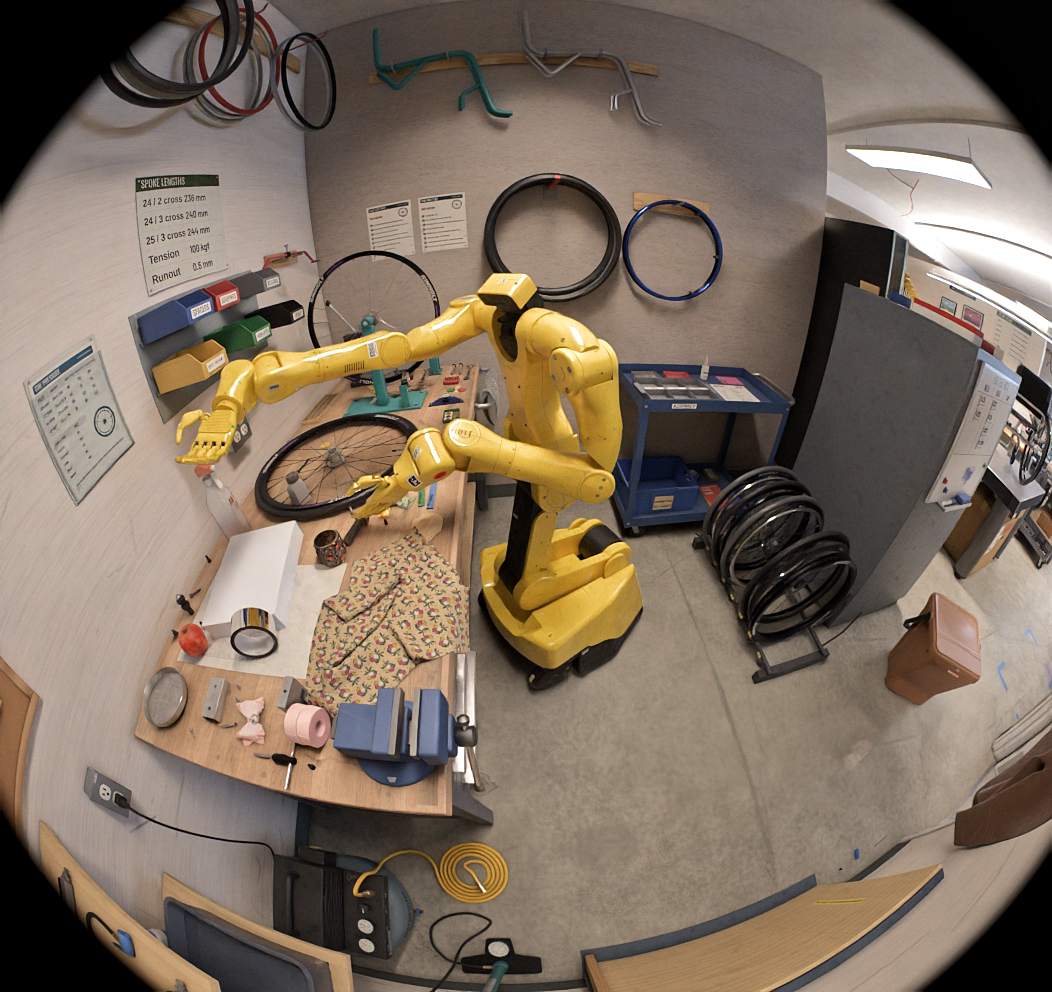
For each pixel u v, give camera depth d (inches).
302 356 26.74
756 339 72.70
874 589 53.15
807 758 42.34
